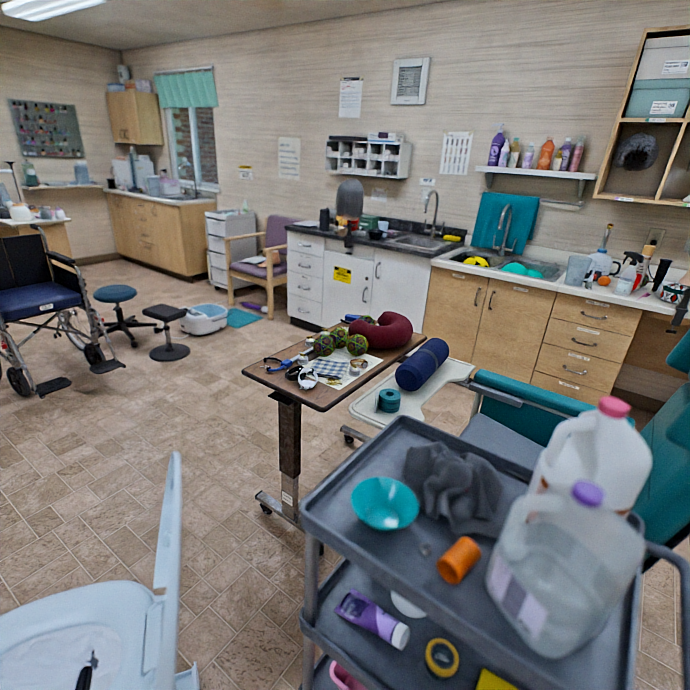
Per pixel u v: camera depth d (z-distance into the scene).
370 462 0.972
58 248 3.867
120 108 4.684
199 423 2.411
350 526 0.805
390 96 3.107
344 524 0.808
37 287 2.687
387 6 2.837
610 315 2.226
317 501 0.851
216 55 3.972
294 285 3.572
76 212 4.928
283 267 3.921
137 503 1.863
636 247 2.518
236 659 1.321
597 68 2.354
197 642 1.360
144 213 4.731
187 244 4.531
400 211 3.366
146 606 0.945
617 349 2.259
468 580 0.715
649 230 2.454
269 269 3.647
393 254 2.894
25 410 2.440
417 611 0.990
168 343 3.129
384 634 0.918
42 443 2.189
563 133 2.548
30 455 2.104
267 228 4.189
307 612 0.935
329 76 3.348
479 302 2.637
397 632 0.907
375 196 3.455
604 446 0.671
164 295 4.338
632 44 2.236
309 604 0.920
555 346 2.448
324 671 1.181
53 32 4.108
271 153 3.965
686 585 0.698
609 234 2.577
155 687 0.651
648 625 1.484
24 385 2.481
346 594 1.034
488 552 0.767
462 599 0.684
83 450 2.157
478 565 0.742
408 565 0.735
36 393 2.347
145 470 2.050
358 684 1.153
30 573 1.544
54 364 2.939
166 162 4.968
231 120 4.131
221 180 4.501
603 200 2.539
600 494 0.565
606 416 0.687
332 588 1.047
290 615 1.453
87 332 3.439
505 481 0.937
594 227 2.612
